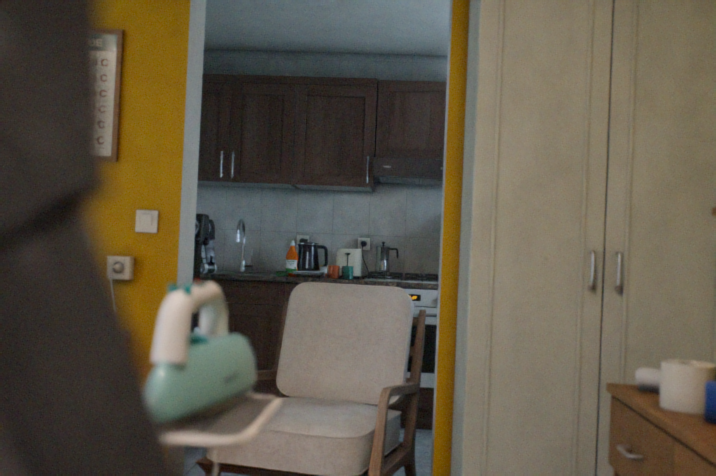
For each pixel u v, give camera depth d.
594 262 2.157
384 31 4.741
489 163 2.217
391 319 3.209
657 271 2.180
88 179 0.253
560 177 2.203
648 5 2.198
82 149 0.236
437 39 4.864
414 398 3.173
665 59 2.191
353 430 2.580
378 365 3.153
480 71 2.225
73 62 0.232
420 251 5.235
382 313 3.226
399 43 4.993
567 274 2.196
